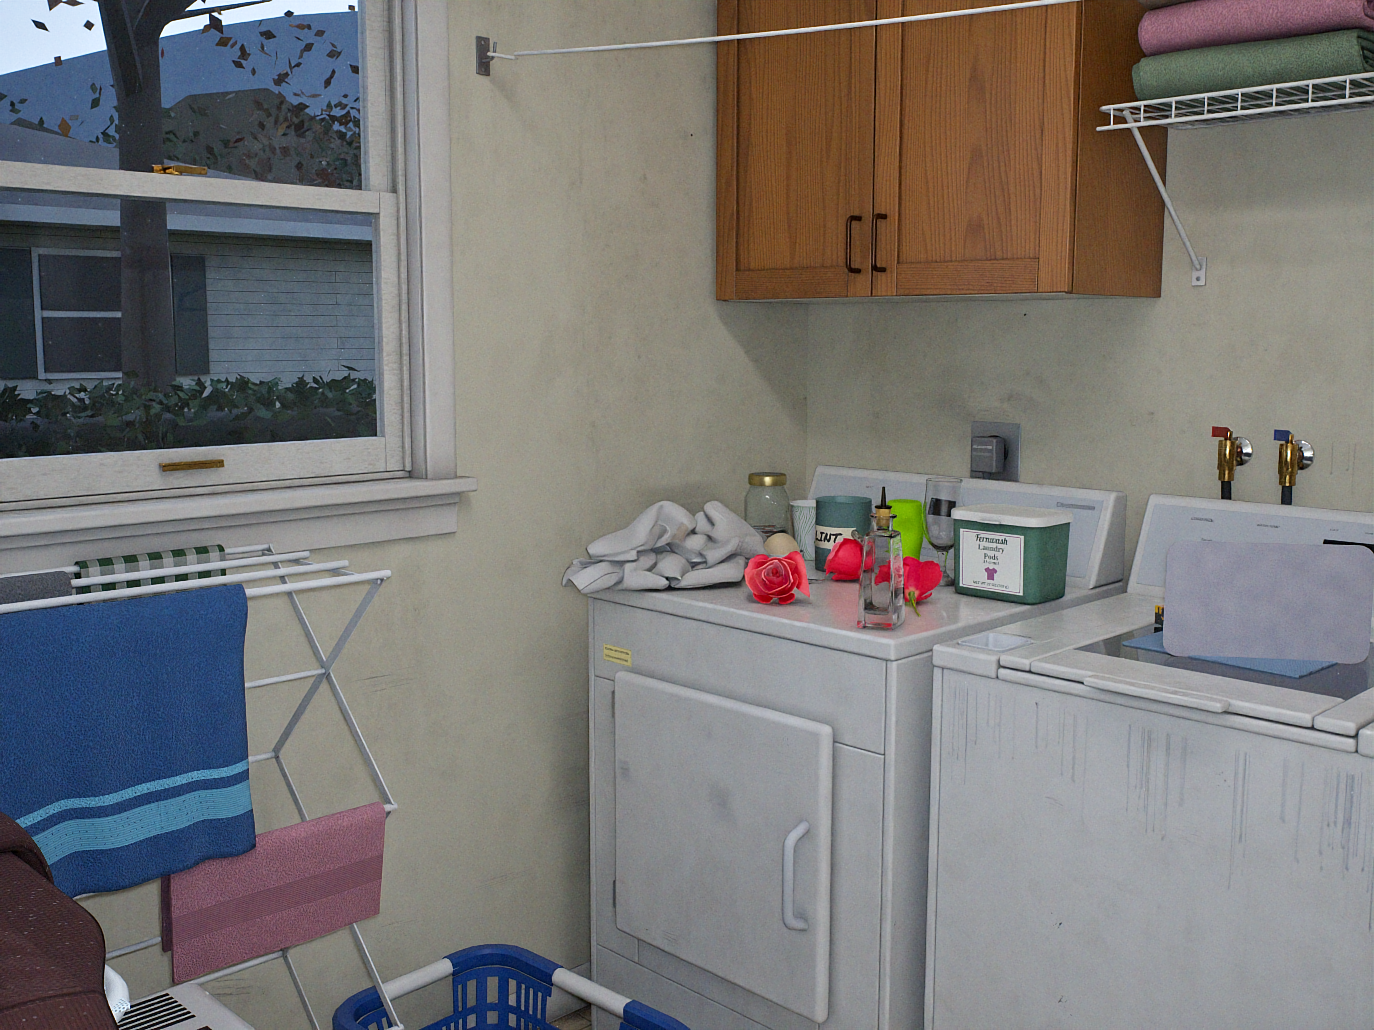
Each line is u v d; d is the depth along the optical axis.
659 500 2.761
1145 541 2.306
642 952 2.397
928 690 2.003
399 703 2.362
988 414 2.719
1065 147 2.185
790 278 2.627
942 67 2.347
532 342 2.496
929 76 2.368
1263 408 2.322
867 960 2.023
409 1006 2.434
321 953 2.295
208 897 1.717
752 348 2.915
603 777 2.433
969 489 2.557
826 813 2.026
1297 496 2.294
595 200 2.571
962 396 2.760
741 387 2.902
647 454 2.726
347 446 2.296
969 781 1.887
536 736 2.587
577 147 2.529
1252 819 1.600
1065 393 2.592
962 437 2.768
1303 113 2.220
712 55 2.753
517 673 2.541
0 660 1.504
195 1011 1.577
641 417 2.705
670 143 2.693
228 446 2.150
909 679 1.966
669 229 2.713
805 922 2.058
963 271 2.344
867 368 2.928
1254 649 1.815
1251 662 1.790
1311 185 2.233
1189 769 1.651
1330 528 2.104
